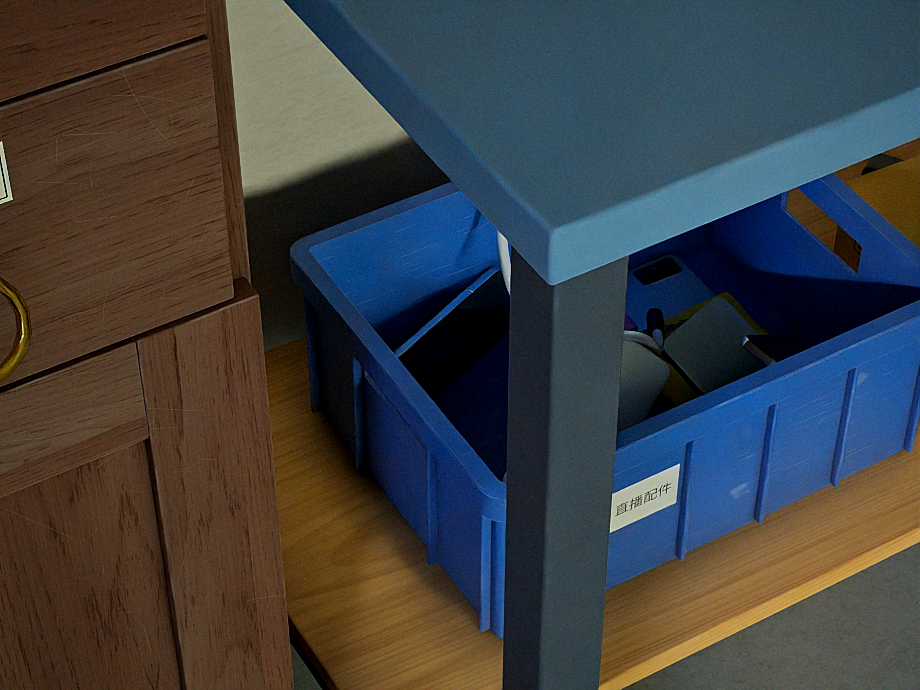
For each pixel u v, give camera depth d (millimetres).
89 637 1225
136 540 1196
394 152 1730
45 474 1116
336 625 1540
